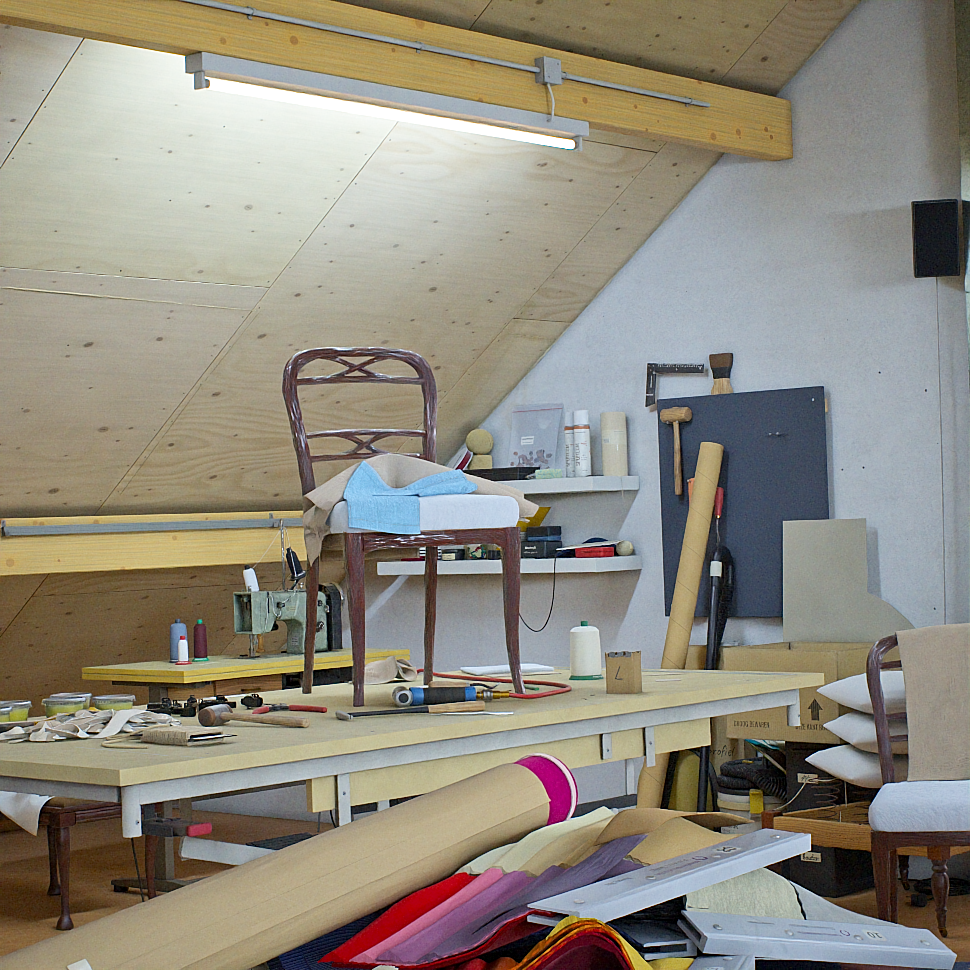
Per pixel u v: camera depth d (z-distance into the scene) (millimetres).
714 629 7267
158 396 6973
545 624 7682
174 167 6034
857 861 6835
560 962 1849
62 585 7690
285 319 6968
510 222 7159
